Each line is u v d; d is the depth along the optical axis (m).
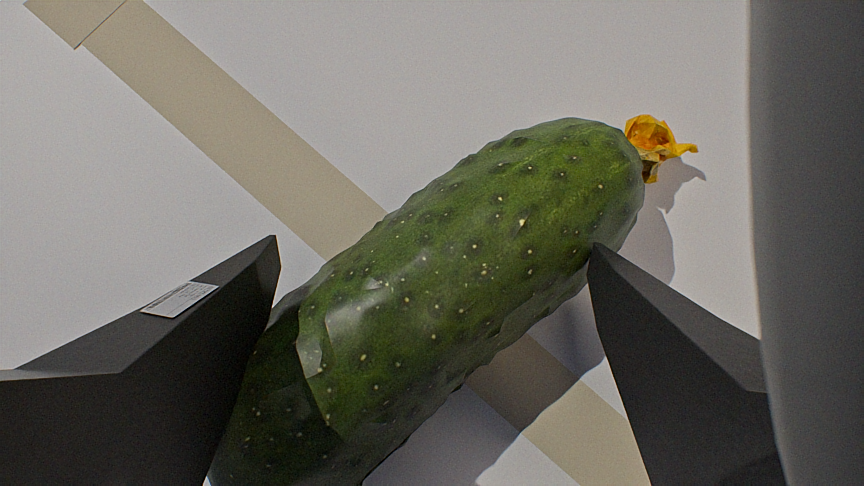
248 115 0.165
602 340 0.117
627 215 0.128
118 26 0.168
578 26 0.175
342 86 0.168
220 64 0.167
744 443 0.073
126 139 0.162
